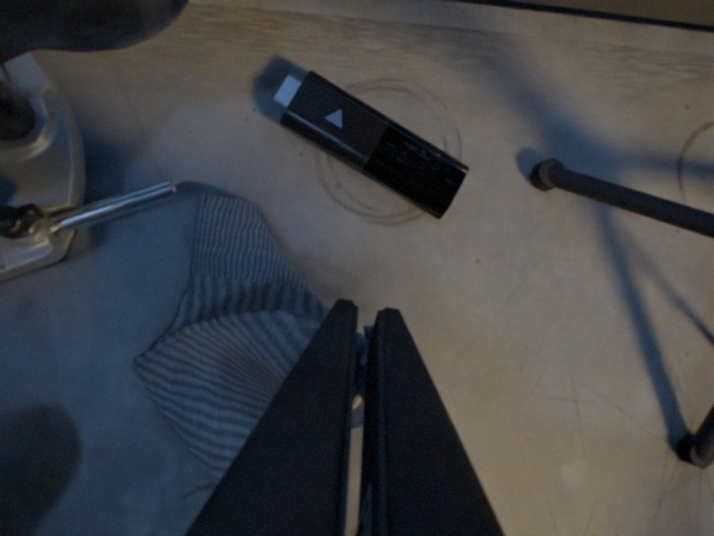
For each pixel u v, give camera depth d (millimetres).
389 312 117
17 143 192
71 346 230
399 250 258
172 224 241
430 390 96
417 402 92
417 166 244
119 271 235
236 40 251
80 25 119
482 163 268
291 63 255
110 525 227
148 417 233
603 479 267
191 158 244
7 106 173
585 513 264
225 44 250
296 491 71
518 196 270
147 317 236
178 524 232
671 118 289
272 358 147
